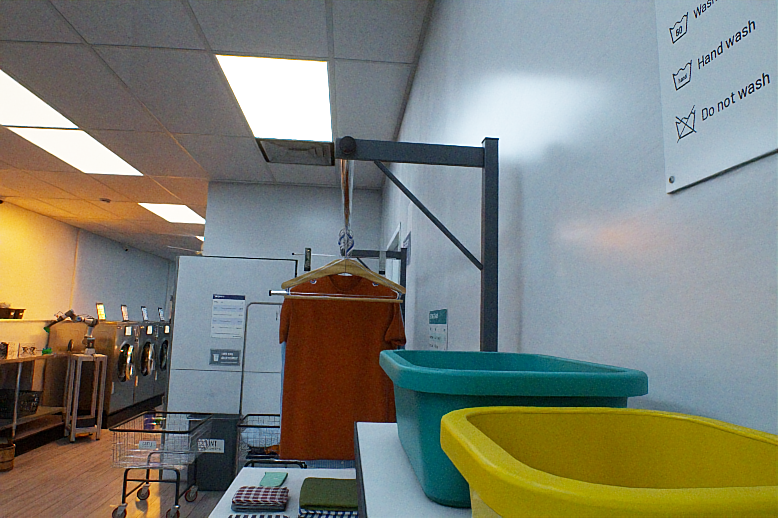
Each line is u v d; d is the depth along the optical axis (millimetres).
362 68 2658
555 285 748
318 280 2026
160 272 11686
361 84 2839
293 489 1916
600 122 629
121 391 6954
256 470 2138
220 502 1742
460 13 1535
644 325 516
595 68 647
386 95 2968
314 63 2611
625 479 319
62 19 2250
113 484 4403
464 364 628
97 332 6679
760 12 369
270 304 4400
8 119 3462
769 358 356
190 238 8693
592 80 655
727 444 273
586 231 656
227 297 4850
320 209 5039
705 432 292
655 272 502
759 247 371
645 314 516
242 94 3000
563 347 709
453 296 1463
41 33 2372
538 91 850
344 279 2060
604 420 328
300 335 1999
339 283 2059
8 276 6309
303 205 5031
